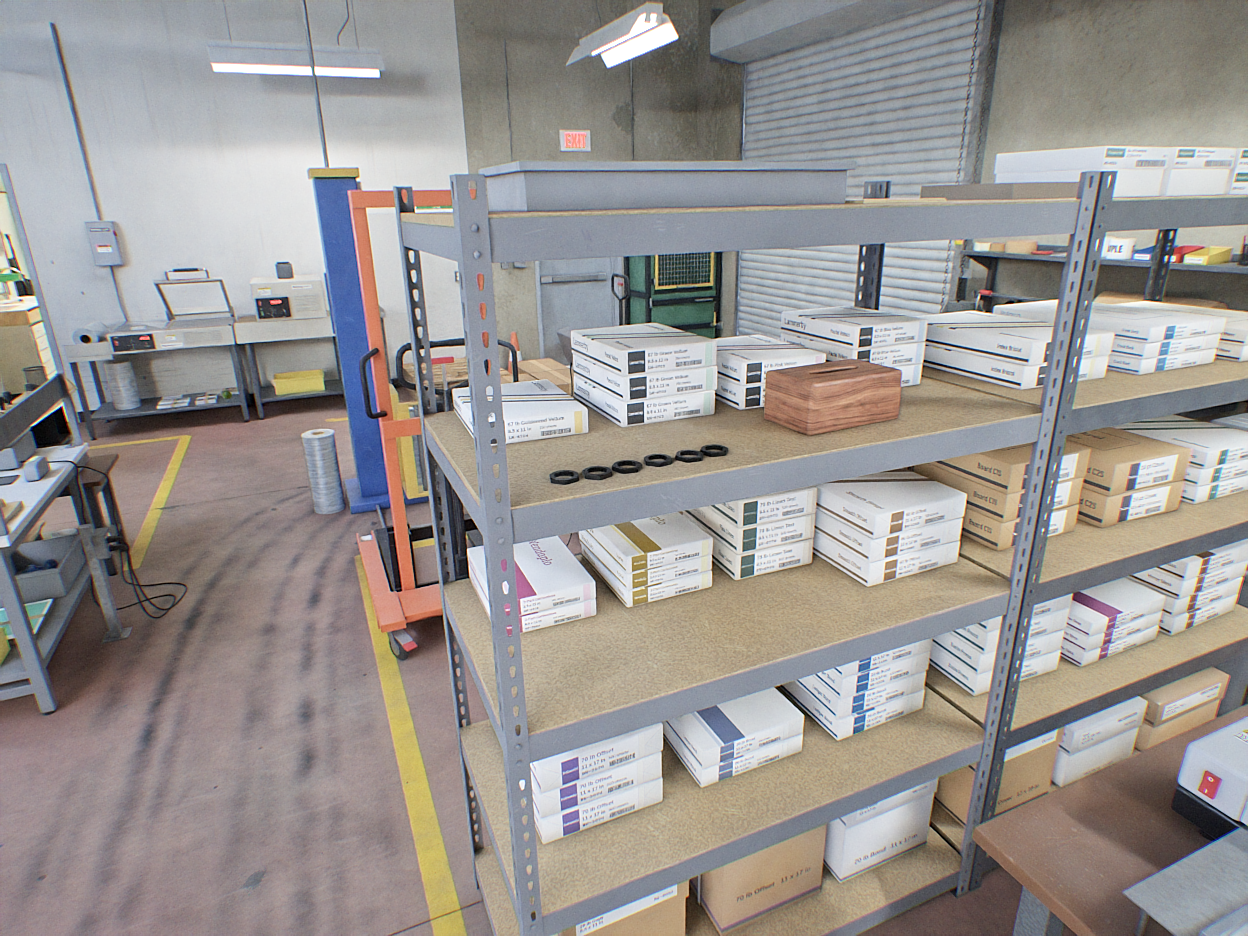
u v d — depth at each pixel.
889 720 1.899
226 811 2.339
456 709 1.854
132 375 6.384
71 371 6.568
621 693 1.361
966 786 2.067
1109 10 4.091
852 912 1.857
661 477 1.229
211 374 7.019
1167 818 1.116
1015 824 1.111
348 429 6.336
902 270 5.695
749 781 1.716
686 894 1.695
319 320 6.590
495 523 1.114
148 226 6.473
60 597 3.254
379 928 1.950
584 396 1.678
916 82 5.315
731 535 1.742
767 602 1.658
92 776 2.496
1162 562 1.912
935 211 1.273
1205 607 2.280
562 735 1.292
